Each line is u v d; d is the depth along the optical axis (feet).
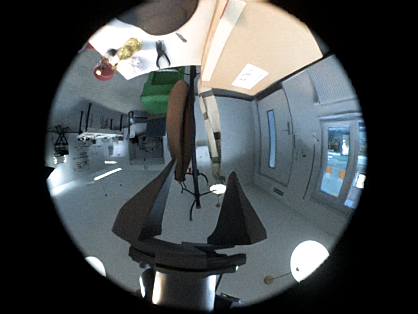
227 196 0.285
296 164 3.075
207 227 3.197
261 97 5.373
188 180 6.651
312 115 1.712
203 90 1.646
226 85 0.725
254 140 7.115
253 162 7.303
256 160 7.095
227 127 6.673
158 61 0.569
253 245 1.691
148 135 6.057
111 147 10.896
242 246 1.811
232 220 0.205
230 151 6.884
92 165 6.805
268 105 4.890
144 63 0.512
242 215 0.178
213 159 1.938
